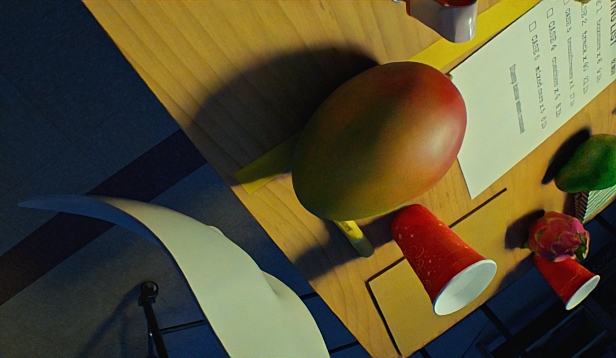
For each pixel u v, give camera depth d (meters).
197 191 1.464
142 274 1.579
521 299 3.588
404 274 0.626
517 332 3.985
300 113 0.387
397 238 0.531
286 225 0.465
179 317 1.811
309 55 0.356
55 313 1.510
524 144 0.569
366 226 0.526
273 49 0.340
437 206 0.567
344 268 0.560
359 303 0.631
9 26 0.936
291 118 0.386
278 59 0.347
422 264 0.490
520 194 0.650
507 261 0.781
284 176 0.423
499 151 0.552
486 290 0.806
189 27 0.302
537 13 0.435
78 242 1.377
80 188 1.270
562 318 3.898
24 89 1.036
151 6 0.282
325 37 0.352
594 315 3.514
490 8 0.406
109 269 1.499
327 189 0.339
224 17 0.308
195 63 0.320
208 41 0.314
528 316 4.016
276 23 0.328
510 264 0.797
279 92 0.365
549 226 0.676
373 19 0.361
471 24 0.298
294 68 0.358
